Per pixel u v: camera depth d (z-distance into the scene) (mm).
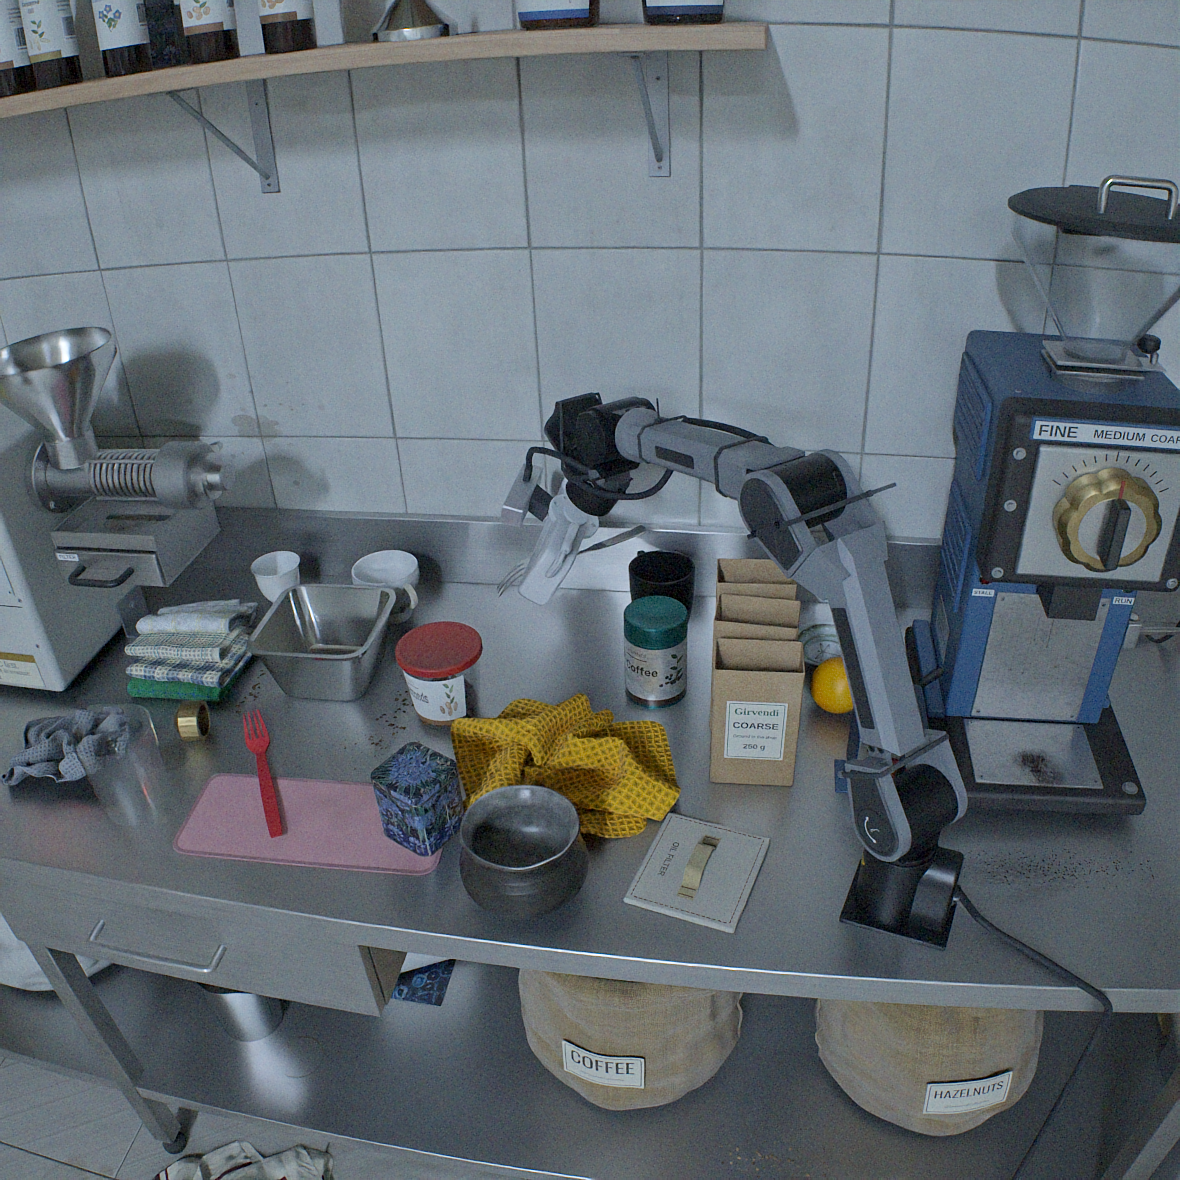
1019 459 808
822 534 1275
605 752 1039
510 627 1306
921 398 1163
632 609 1130
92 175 1181
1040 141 977
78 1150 1451
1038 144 979
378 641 1200
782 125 1023
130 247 1230
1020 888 888
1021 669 1004
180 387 1335
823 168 1040
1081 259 1035
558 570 1086
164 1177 1406
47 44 880
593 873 942
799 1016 1419
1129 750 1036
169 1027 1430
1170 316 1047
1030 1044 1134
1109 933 832
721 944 862
